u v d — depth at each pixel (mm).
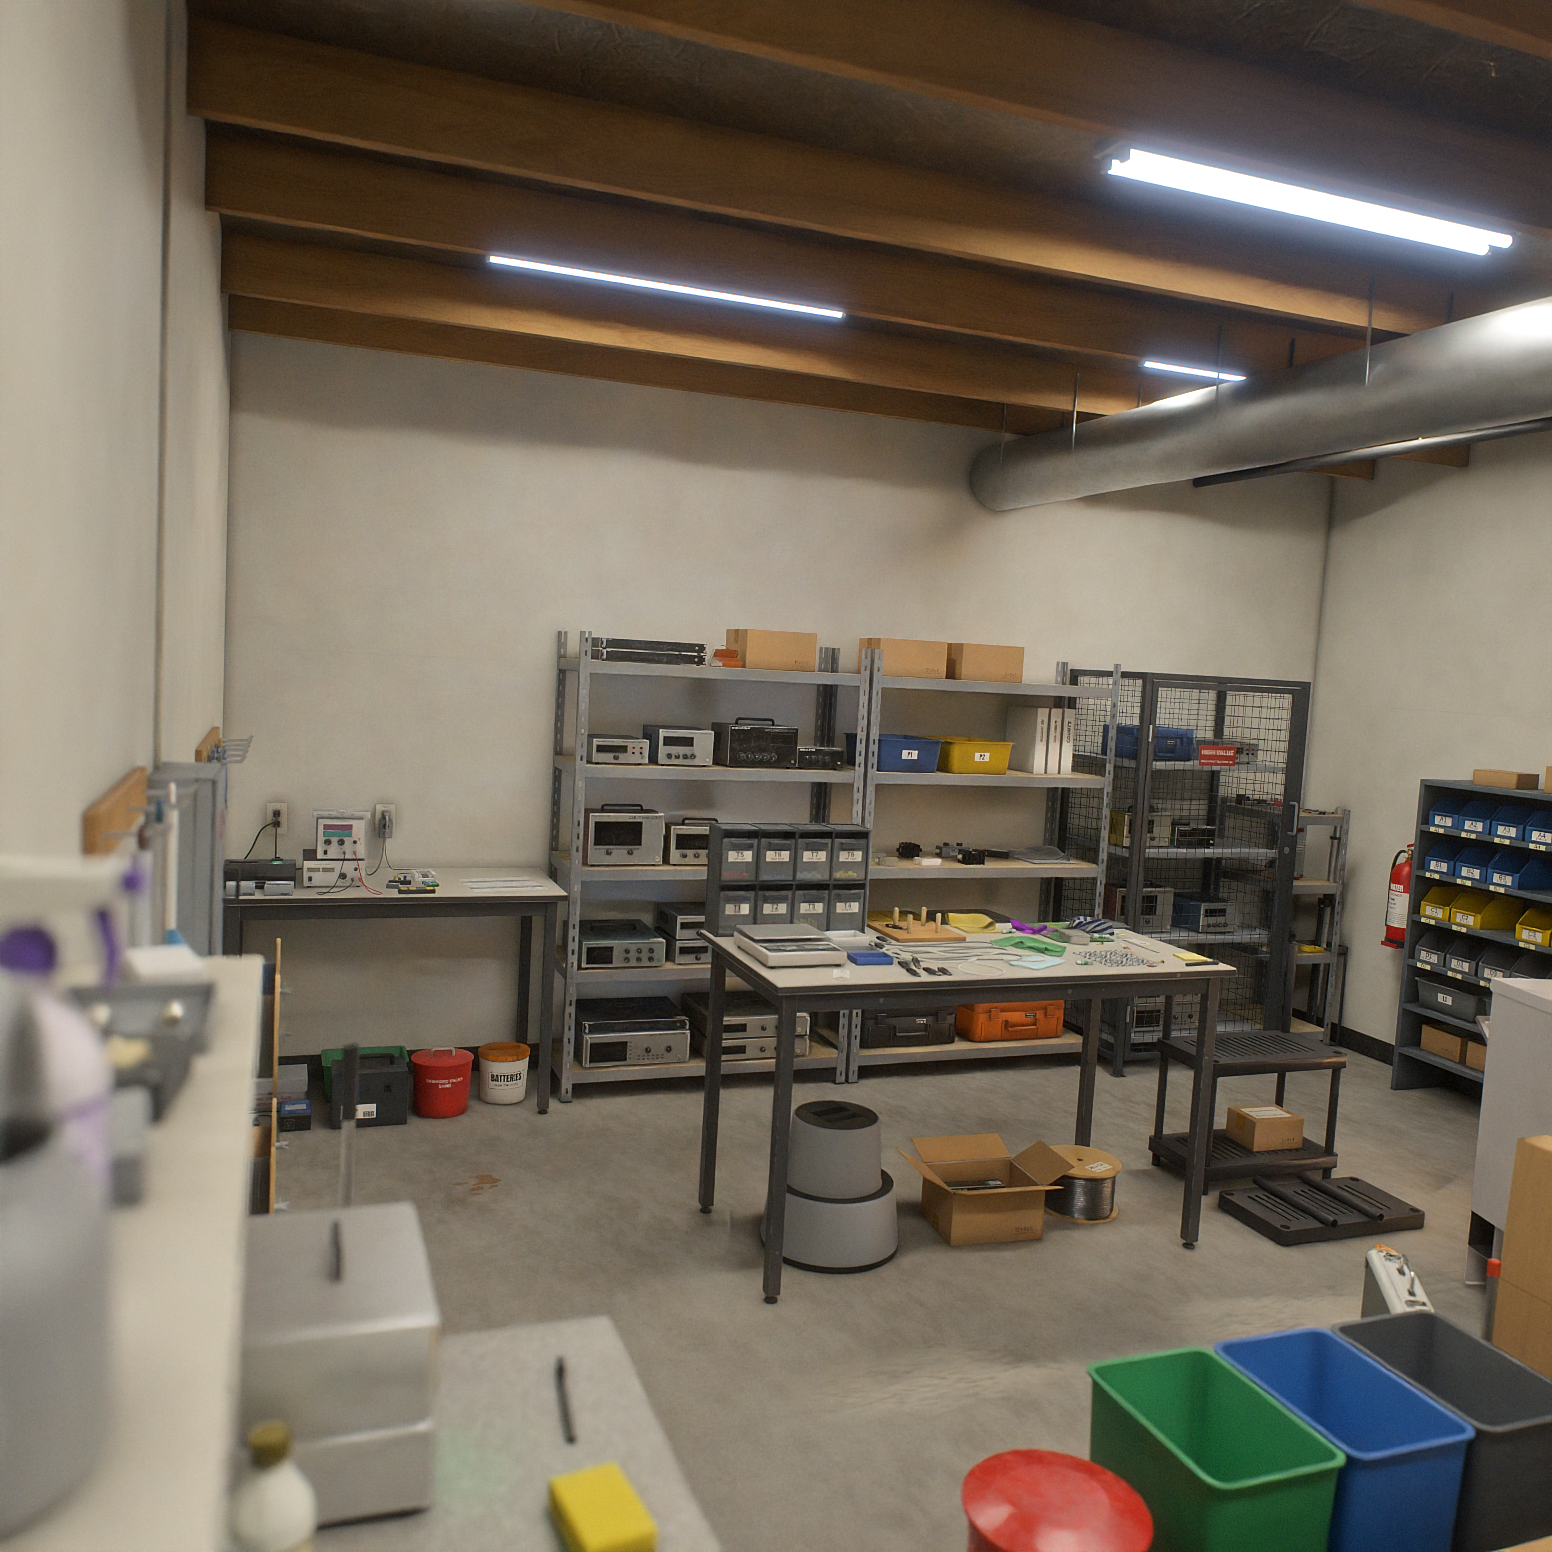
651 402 5379
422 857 5230
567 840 5431
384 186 3394
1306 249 3646
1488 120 2775
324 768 5066
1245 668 6568
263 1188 2857
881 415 5471
